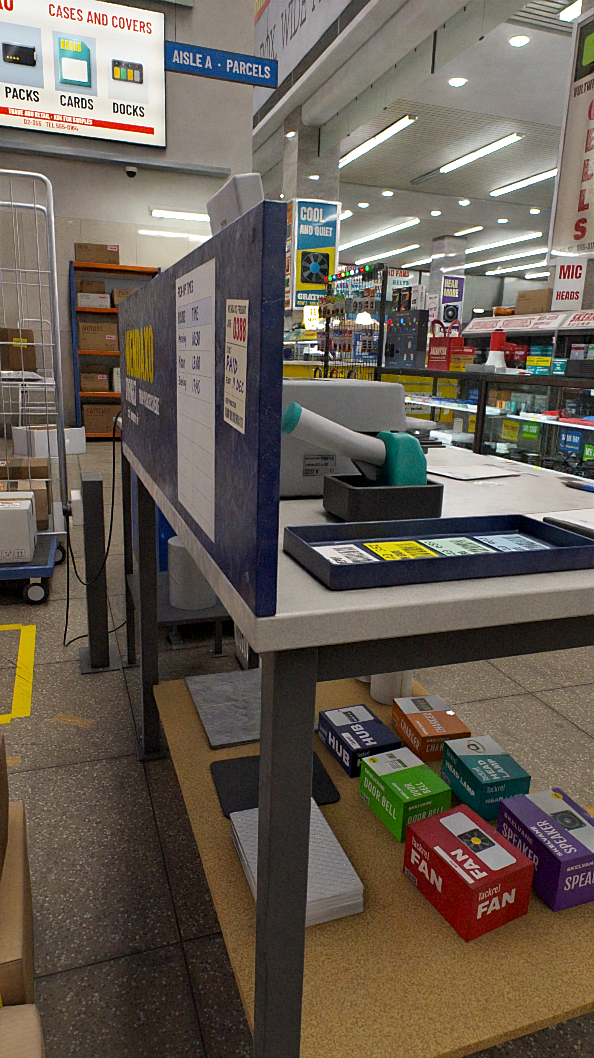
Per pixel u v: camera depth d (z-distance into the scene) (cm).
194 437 72.0
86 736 179.1
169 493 91.1
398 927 97.5
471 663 230.1
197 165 746.8
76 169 727.3
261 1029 67.7
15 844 105.9
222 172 756.9
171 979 110.4
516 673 223.8
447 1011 85.2
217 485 62.7
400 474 82.4
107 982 109.5
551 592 61.5
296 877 63.1
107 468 588.6
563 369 351.5
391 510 81.5
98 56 703.4
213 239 59.2
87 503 203.1
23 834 109.0
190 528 77.3
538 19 778.8
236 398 54.2
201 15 730.1
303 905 64.2
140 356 114.2
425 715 144.4
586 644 69.0
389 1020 83.8
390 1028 82.8
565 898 101.2
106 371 787.3
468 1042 81.4
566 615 62.8
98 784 159.5
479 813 119.8
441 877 99.1
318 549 69.6
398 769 121.7
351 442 81.3
